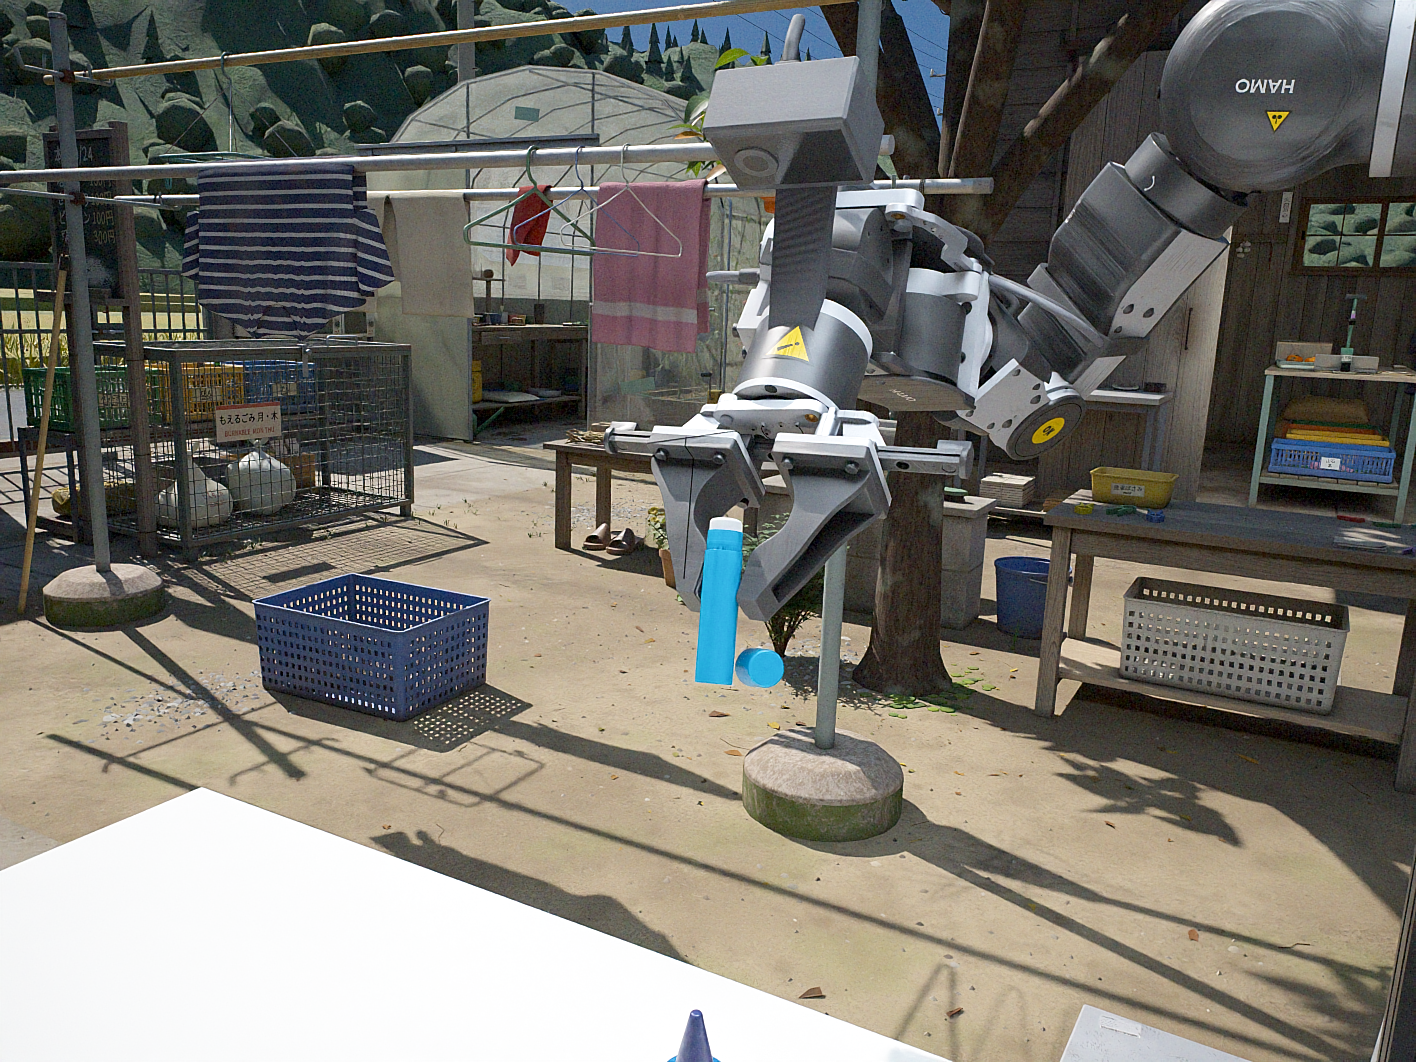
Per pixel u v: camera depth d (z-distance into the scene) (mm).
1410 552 2440
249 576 3995
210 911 522
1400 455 8890
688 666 3184
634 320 2683
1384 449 6199
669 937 1828
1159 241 599
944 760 2585
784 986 1708
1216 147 559
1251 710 2674
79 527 4399
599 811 2266
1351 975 1794
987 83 2539
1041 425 683
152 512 4187
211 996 460
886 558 3033
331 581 3083
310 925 513
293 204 2367
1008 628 3595
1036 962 1796
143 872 554
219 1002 456
